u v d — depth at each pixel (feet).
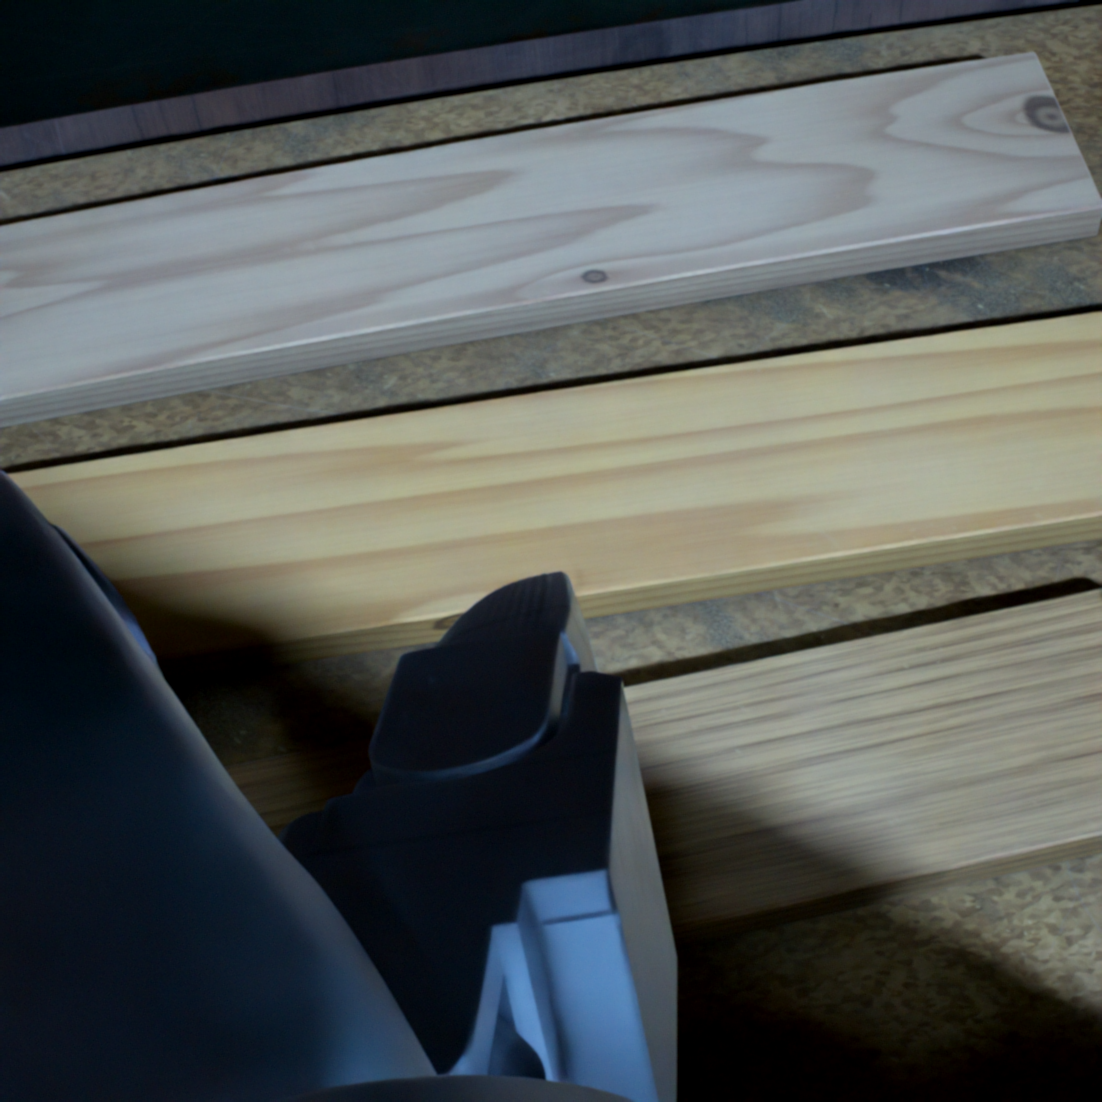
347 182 2.698
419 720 0.534
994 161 2.674
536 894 0.436
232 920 0.329
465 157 2.712
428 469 2.451
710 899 2.151
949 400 2.474
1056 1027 2.123
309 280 2.612
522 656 0.565
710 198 2.657
